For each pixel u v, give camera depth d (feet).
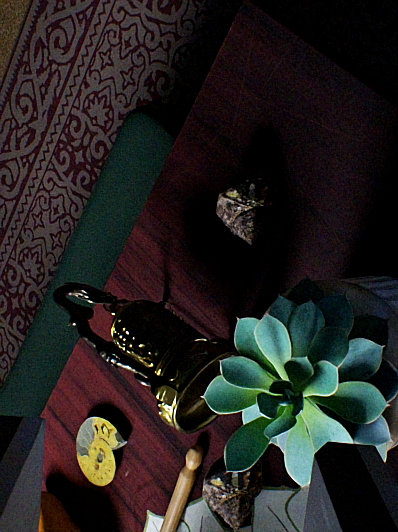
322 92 2.100
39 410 3.833
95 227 3.526
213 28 4.783
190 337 2.165
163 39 5.030
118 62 5.284
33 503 0.406
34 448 0.390
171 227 2.457
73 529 2.721
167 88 5.038
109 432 2.645
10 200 6.081
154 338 2.174
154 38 5.076
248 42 2.233
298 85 2.143
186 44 4.919
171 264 2.468
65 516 2.771
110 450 2.642
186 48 4.921
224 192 2.173
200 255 2.393
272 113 2.200
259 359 1.755
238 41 2.254
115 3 5.262
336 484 0.380
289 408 1.680
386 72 4.122
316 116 2.115
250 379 1.688
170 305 2.482
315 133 2.121
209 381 2.239
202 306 2.402
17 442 0.384
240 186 2.157
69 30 5.548
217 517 2.423
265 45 2.199
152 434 2.568
